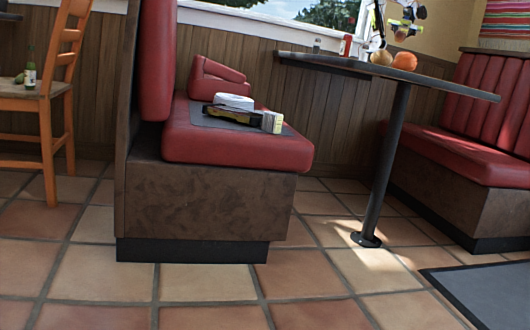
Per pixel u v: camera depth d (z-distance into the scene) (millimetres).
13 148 1727
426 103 2509
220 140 1074
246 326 952
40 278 918
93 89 1795
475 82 2214
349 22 1406
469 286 1351
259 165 1140
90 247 1134
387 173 1510
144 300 961
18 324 736
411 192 2051
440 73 2470
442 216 1794
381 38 1993
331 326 1018
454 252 1653
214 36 1921
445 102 2442
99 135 1879
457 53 2468
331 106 2280
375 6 1959
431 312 1159
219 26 1903
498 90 2028
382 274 1354
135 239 1090
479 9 2343
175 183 1068
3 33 1540
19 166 1224
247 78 2055
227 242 1199
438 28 2356
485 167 1504
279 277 1214
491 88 2089
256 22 1960
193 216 1120
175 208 1092
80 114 1810
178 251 1151
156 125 1479
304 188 2139
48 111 1208
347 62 1134
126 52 907
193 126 1095
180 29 1851
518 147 1846
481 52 2195
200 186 1097
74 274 980
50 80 1178
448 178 1778
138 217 1061
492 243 1673
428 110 2533
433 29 2346
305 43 2088
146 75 951
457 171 1663
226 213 1153
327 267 1335
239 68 2022
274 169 1169
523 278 1479
